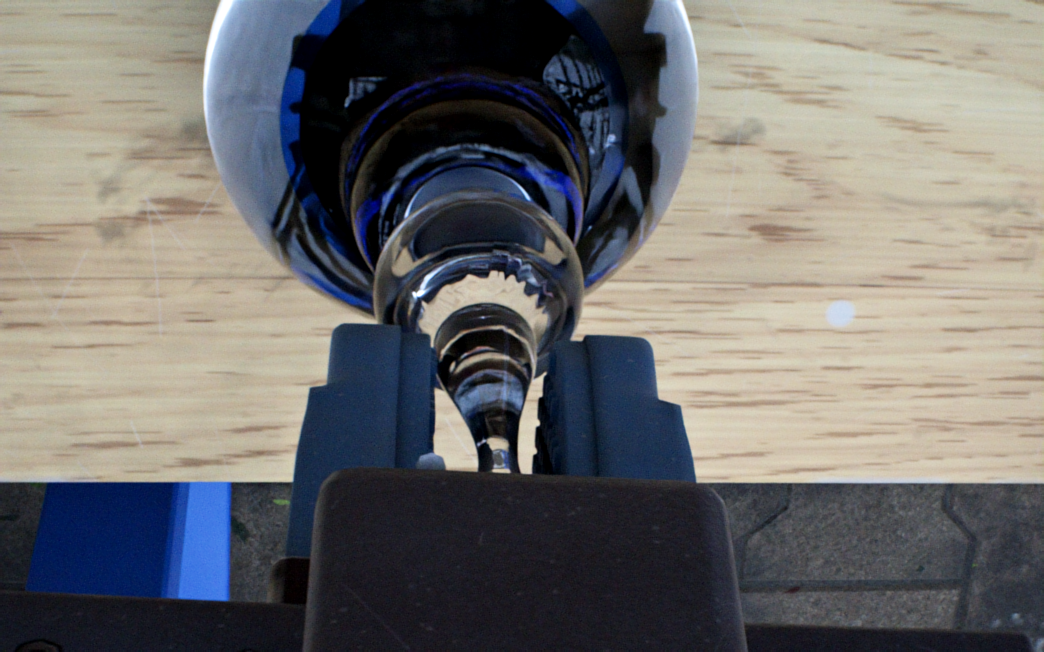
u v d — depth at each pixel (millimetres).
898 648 178
